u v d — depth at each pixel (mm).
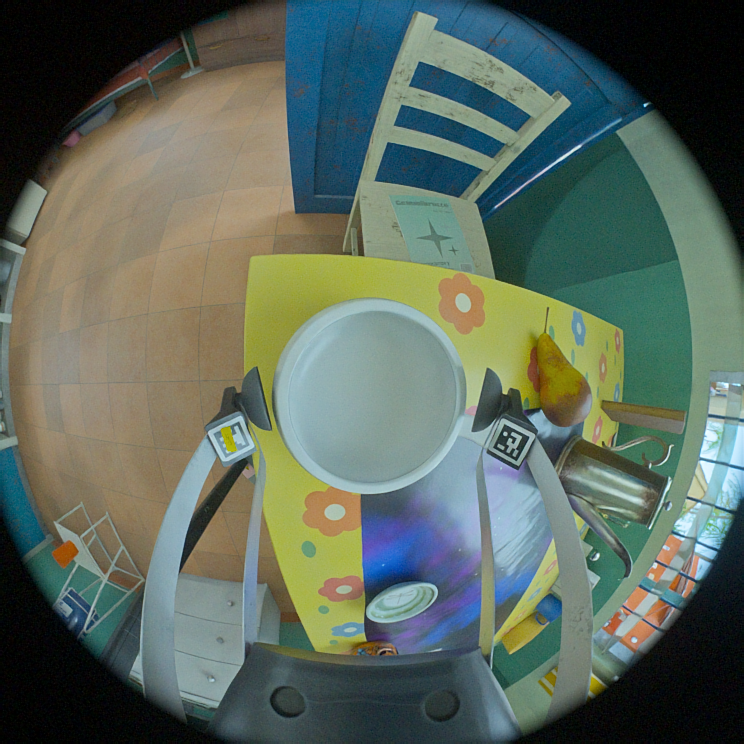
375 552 192
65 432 519
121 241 595
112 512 622
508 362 216
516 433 84
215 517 810
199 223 725
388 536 193
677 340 180
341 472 151
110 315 627
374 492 125
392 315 156
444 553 213
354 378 170
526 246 638
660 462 122
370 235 468
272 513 168
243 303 815
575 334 253
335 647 192
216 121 626
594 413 284
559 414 186
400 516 195
